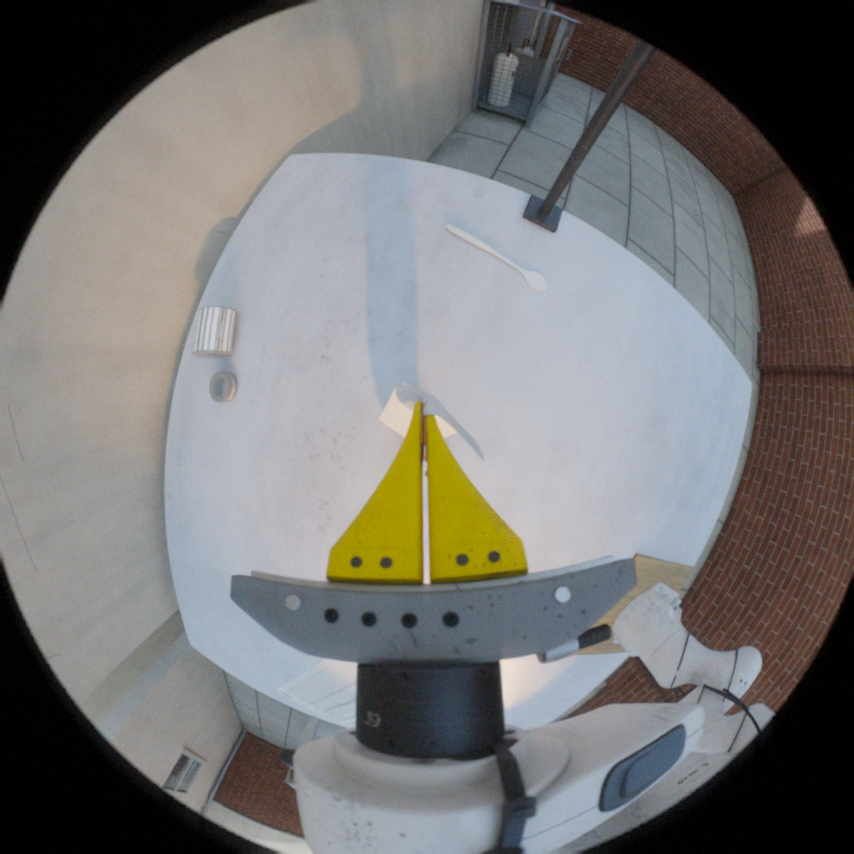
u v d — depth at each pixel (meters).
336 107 0.301
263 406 0.381
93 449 0.209
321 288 0.358
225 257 0.349
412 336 0.365
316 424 0.382
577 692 0.459
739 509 1.024
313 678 0.457
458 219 0.341
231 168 0.239
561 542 0.397
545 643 0.059
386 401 0.376
